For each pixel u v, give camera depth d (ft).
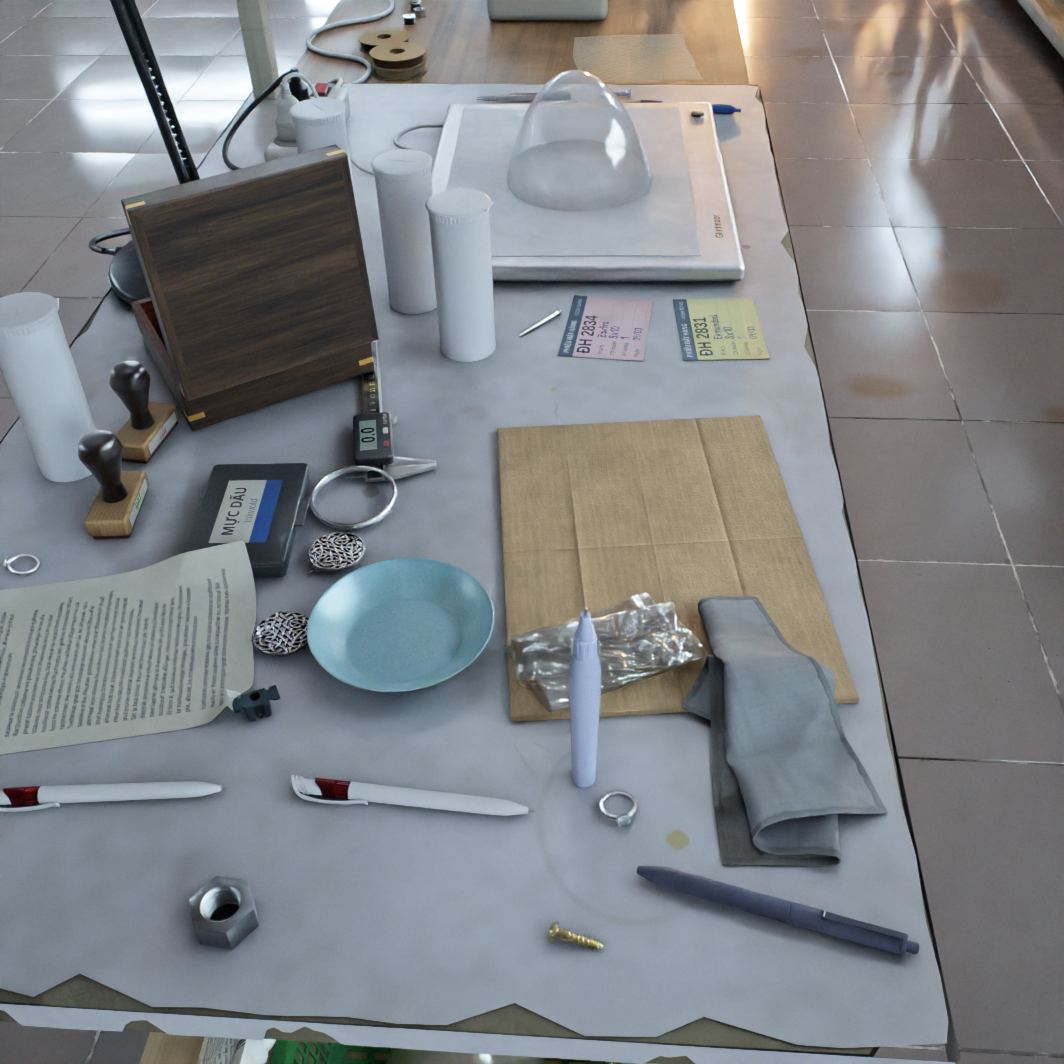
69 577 2.610
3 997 1.855
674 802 2.108
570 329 3.380
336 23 5.966
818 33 13.311
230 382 2.911
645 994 1.831
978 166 10.434
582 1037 1.784
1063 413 7.496
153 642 2.446
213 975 1.872
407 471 2.847
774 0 14.294
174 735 2.254
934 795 5.254
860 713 2.257
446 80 5.352
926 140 10.904
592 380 3.174
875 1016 1.796
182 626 2.480
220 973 1.875
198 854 2.047
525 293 3.551
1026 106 11.486
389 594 2.512
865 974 1.848
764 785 2.072
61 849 2.061
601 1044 1.785
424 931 1.923
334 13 6.162
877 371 7.920
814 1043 1.766
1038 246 9.244
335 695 2.324
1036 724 5.553
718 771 2.153
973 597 6.223
